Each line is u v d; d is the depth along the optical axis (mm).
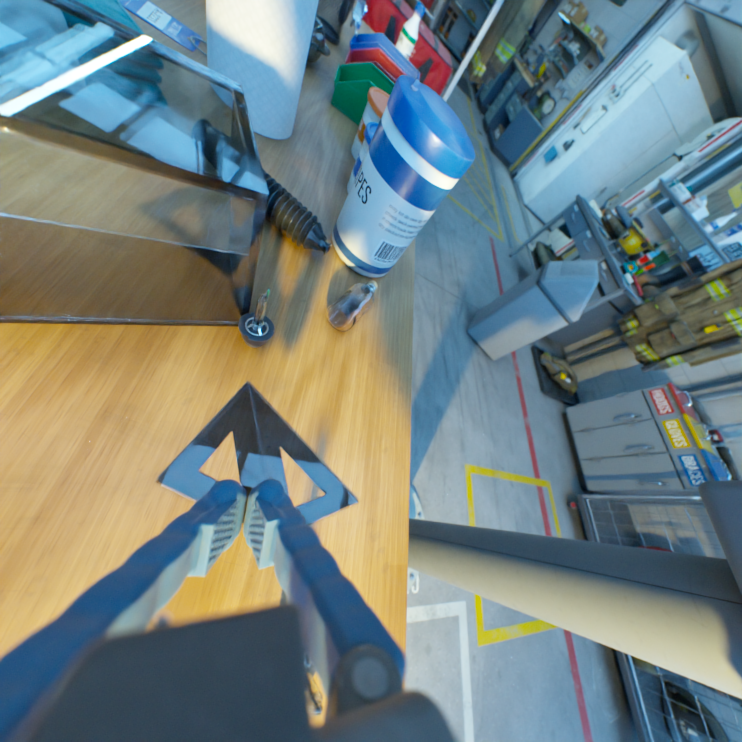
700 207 2214
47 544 160
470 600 1246
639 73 3488
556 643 1427
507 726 1120
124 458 192
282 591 212
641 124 3605
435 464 1436
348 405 308
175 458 207
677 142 3742
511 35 1667
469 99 5575
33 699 54
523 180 4892
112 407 199
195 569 116
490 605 1294
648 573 369
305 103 500
